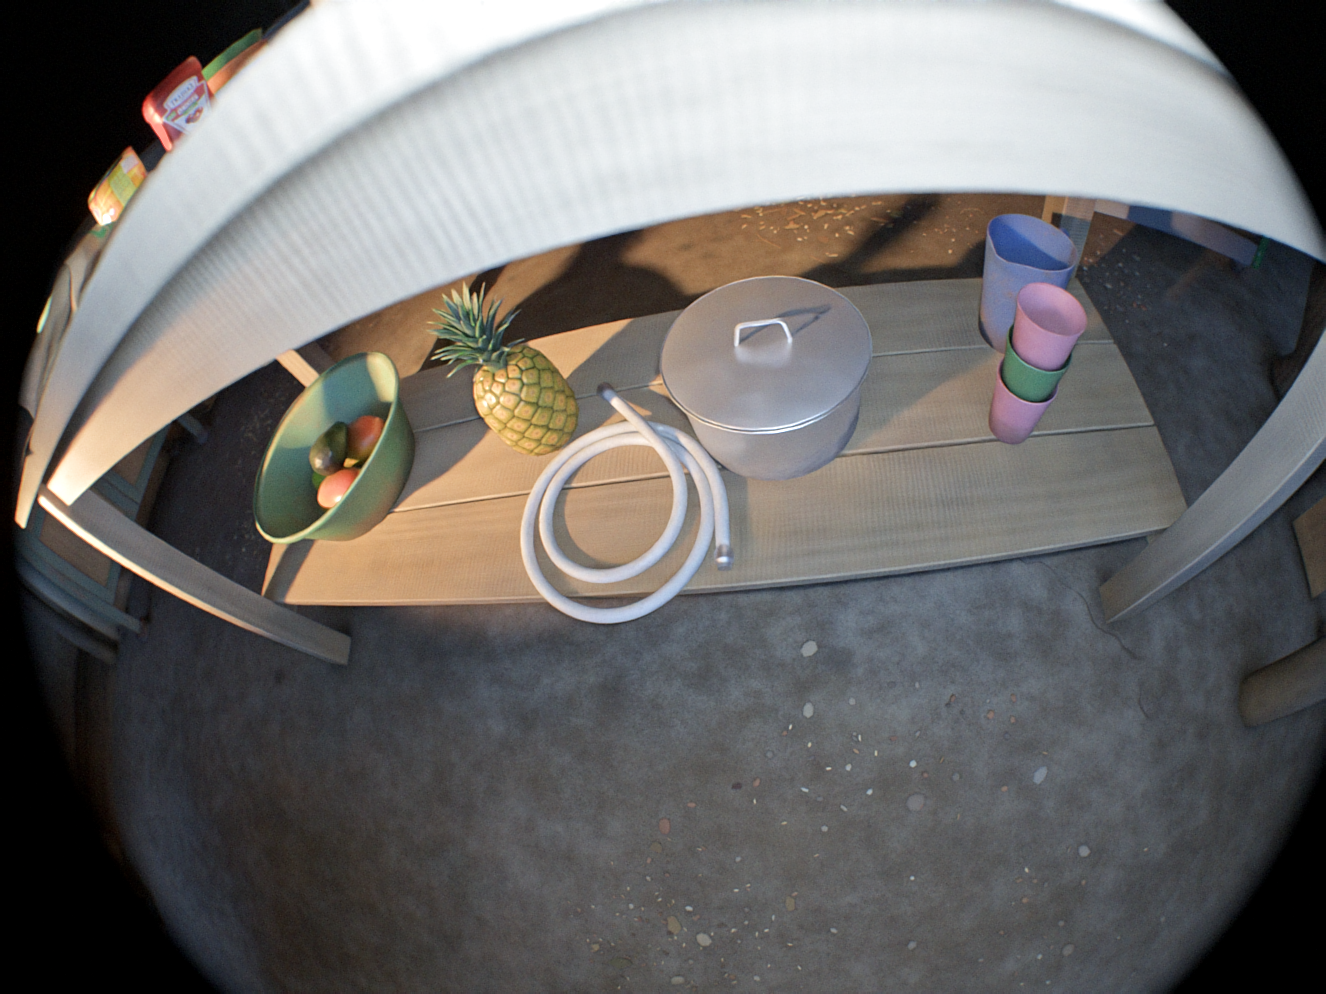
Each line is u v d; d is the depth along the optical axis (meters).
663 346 0.615
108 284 0.066
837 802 0.641
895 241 1.102
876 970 0.504
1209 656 0.553
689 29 0.099
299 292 0.164
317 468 0.713
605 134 0.128
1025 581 0.711
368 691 0.877
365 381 0.822
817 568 0.582
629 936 0.599
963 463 0.595
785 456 0.587
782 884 0.601
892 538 0.576
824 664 0.736
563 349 0.838
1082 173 0.120
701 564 0.615
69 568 0.821
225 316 0.165
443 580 0.686
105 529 0.408
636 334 0.813
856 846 0.605
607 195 0.147
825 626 0.761
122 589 1.308
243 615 0.679
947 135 0.121
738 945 0.567
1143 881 0.432
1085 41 0.077
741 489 0.648
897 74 0.106
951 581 0.744
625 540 0.651
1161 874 0.422
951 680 0.679
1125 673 0.600
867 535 0.585
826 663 0.736
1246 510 0.320
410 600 0.686
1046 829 0.537
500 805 0.732
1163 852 0.441
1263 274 0.816
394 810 0.754
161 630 1.158
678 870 0.639
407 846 0.718
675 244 1.255
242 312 0.166
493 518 0.713
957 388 0.643
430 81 0.104
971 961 0.471
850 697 0.706
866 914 0.552
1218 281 0.849
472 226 0.153
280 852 0.736
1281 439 0.254
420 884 0.680
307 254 0.149
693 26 0.098
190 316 0.158
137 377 0.182
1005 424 0.562
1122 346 0.843
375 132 0.114
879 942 0.526
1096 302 0.906
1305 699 0.313
